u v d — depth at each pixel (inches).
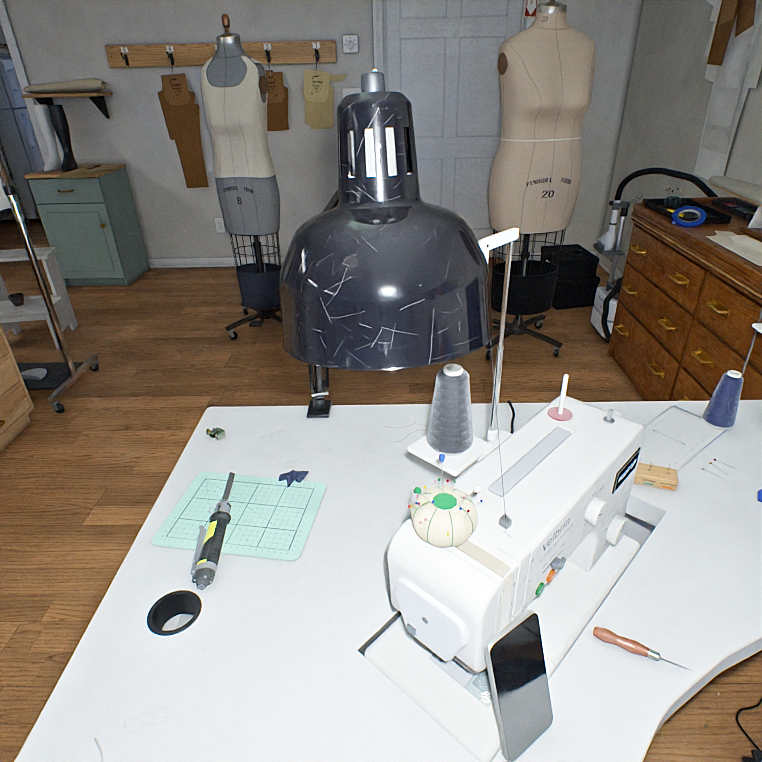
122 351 122.48
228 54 102.74
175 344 125.09
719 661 26.21
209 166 160.05
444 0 142.66
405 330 15.01
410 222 15.10
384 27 144.26
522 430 28.63
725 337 74.02
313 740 23.44
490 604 20.30
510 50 91.15
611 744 23.07
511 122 95.90
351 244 14.87
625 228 151.45
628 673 25.73
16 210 89.98
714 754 48.98
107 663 26.69
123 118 153.89
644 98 139.01
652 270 94.70
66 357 103.43
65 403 103.57
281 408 46.50
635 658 26.38
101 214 148.93
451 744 23.19
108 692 25.44
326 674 25.99
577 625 28.03
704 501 35.67
